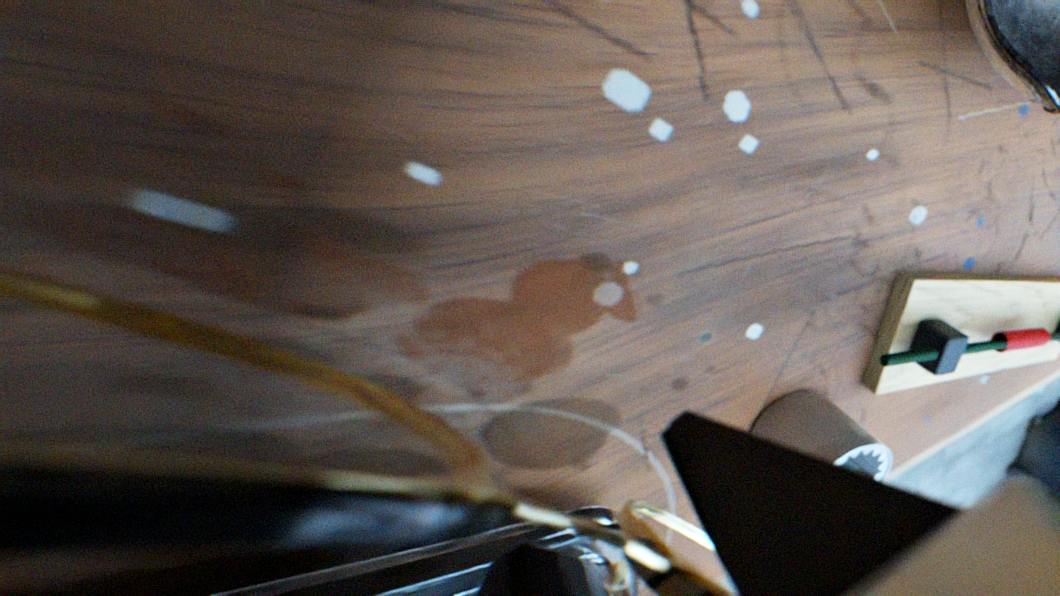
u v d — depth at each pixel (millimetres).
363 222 104
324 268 105
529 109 109
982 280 277
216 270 100
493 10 99
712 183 151
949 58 179
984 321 304
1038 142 248
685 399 200
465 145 106
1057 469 2981
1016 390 426
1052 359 438
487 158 109
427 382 127
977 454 2815
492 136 108
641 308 162
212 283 100
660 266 157
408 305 116
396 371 122
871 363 270
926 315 262
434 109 101
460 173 108
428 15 96
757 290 193
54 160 89
